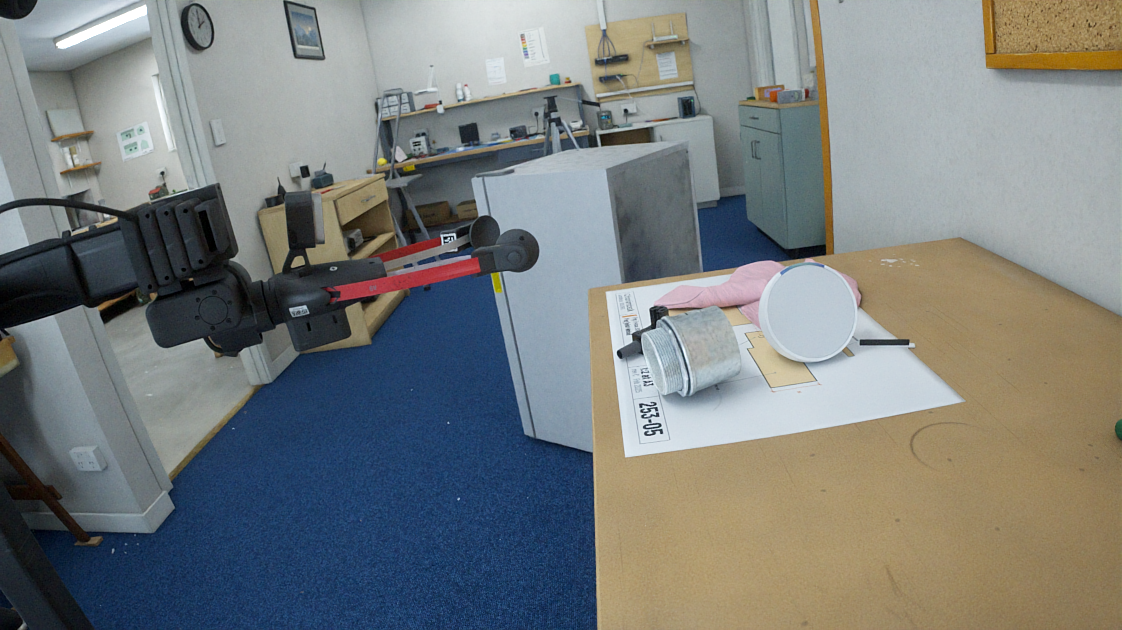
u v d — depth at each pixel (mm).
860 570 325
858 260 830
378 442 2104
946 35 791
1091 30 495
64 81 4735
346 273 511
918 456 410
